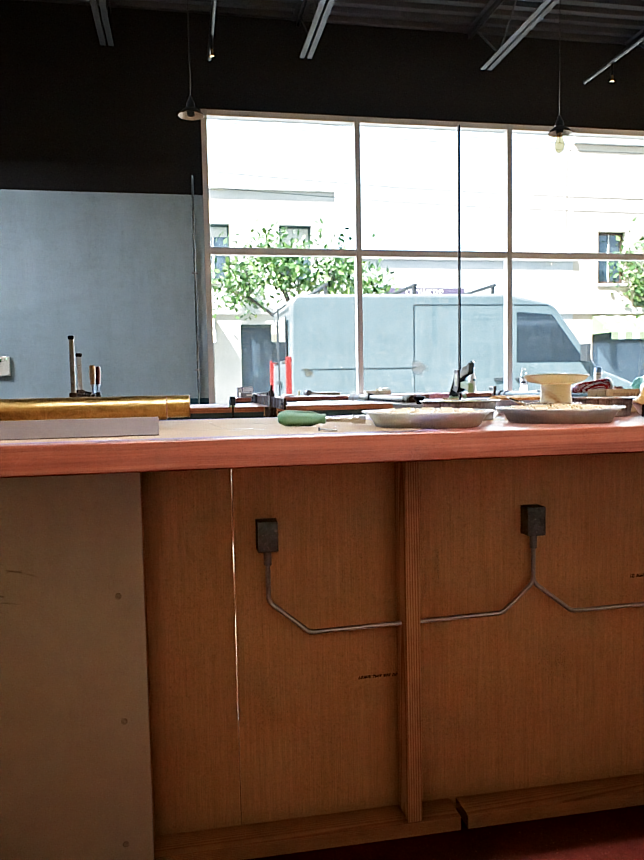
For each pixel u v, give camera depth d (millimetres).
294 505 1891
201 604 1864
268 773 1927
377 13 6092
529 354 10831
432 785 2016
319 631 1875
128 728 1739
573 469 2031
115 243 6020
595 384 4489
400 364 10479
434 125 6460
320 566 1915
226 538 1864
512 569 2017
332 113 6277
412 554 1866
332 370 10301
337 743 1957
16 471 1188
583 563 2056
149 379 6143
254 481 1868
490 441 1337
